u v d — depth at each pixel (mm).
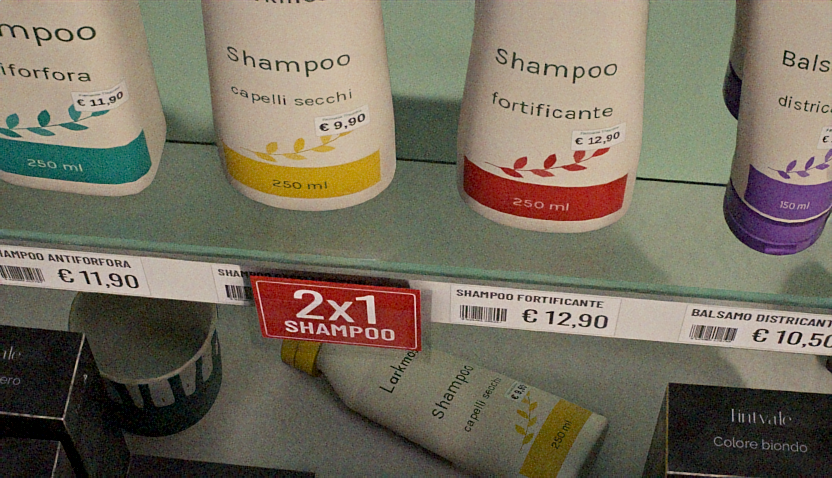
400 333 600
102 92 539
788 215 552
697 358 940
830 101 507
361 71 528
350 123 547
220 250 582
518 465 861
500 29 500
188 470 731
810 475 727
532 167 549
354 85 532
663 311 576
